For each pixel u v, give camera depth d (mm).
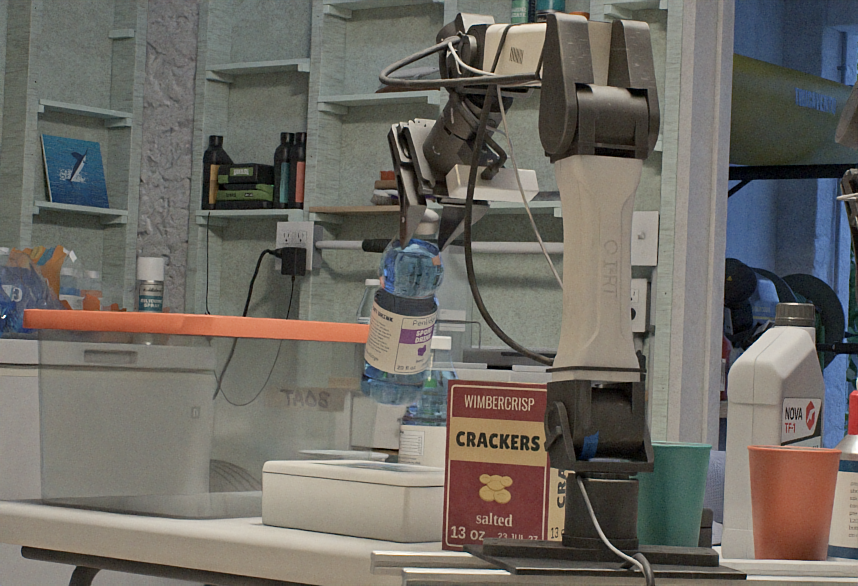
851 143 1915
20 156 5200
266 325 2400
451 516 2121
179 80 5436
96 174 5466
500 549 1791
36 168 5339
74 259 4952
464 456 2116
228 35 5418
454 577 1711
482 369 4412
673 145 4491
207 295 5281
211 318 2334
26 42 5209
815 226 7985
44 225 5362
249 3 5397
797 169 7079
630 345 1834
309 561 2162
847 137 1910
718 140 4533
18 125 5211
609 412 1818
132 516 2372
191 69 5413
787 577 1783
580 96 1836
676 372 4456
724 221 4580
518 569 1706
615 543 1789
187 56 5421
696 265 4491
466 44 2082
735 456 2128
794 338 2170
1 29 5245
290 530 2278
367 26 5150
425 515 2193
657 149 4512
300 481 2286
